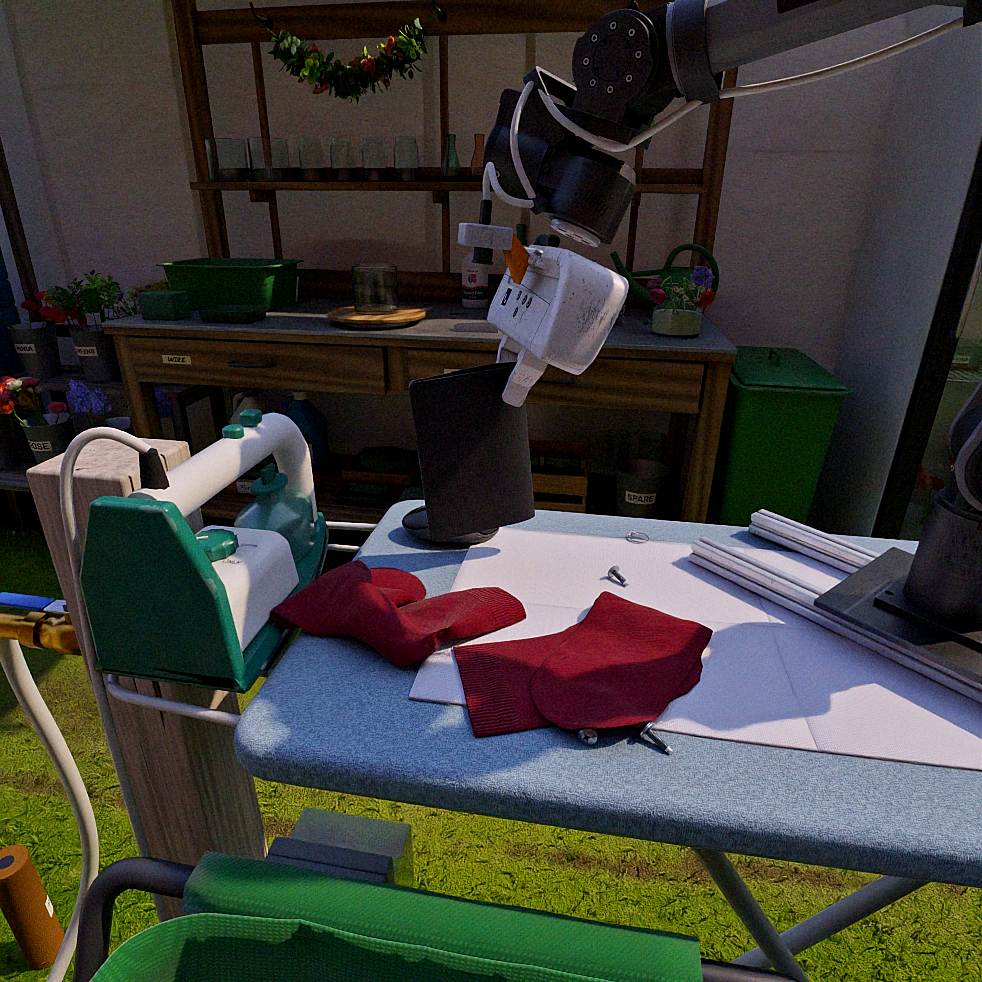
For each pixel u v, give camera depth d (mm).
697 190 1832
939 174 1517
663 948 344
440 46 1940
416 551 596
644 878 1221
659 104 464
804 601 497
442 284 2230
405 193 2224
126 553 397
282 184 2021
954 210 1440
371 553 592
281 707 410
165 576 399
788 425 1635
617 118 435
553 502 2007
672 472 2333
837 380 1631
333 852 597
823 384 1591
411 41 1857
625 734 392
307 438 2325
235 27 2010
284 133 2214
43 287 2611
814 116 1932
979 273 1380
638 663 442
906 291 1646
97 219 2452
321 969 367
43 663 1769
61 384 2349
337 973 364
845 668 447
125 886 393
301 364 1784
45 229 2509
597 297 428
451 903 366
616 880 1217
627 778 361
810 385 1591
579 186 468
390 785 368
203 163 2171
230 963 372
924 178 1590
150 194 2382
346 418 2617
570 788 356
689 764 371
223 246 2287
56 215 2475
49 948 1050
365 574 498
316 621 479
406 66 2066
